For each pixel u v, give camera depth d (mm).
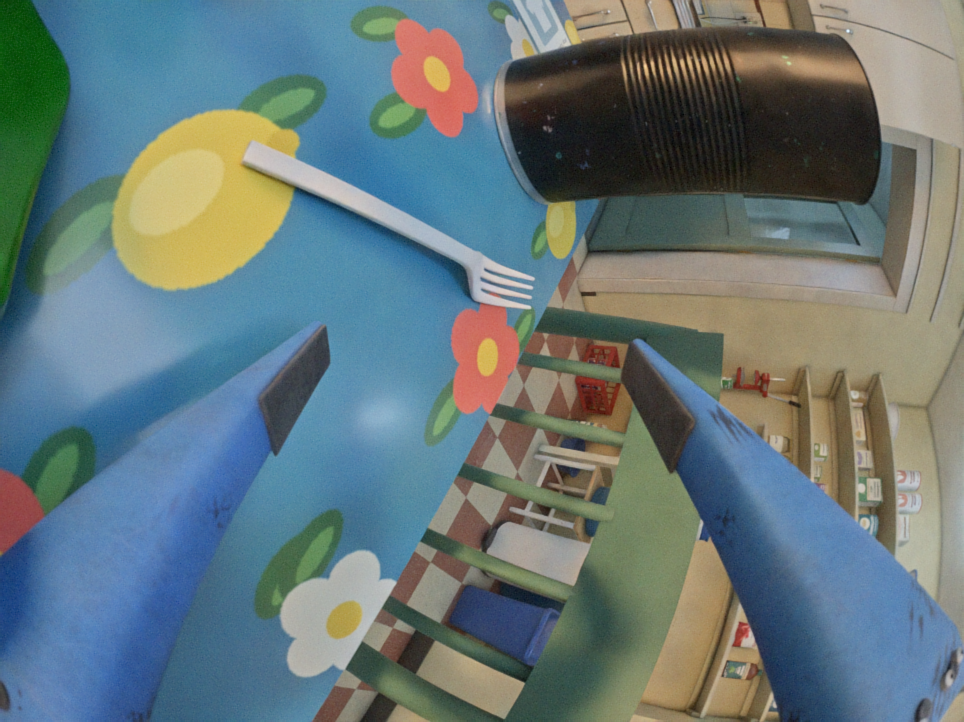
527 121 178
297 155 101
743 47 106
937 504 984
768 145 123
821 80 87
